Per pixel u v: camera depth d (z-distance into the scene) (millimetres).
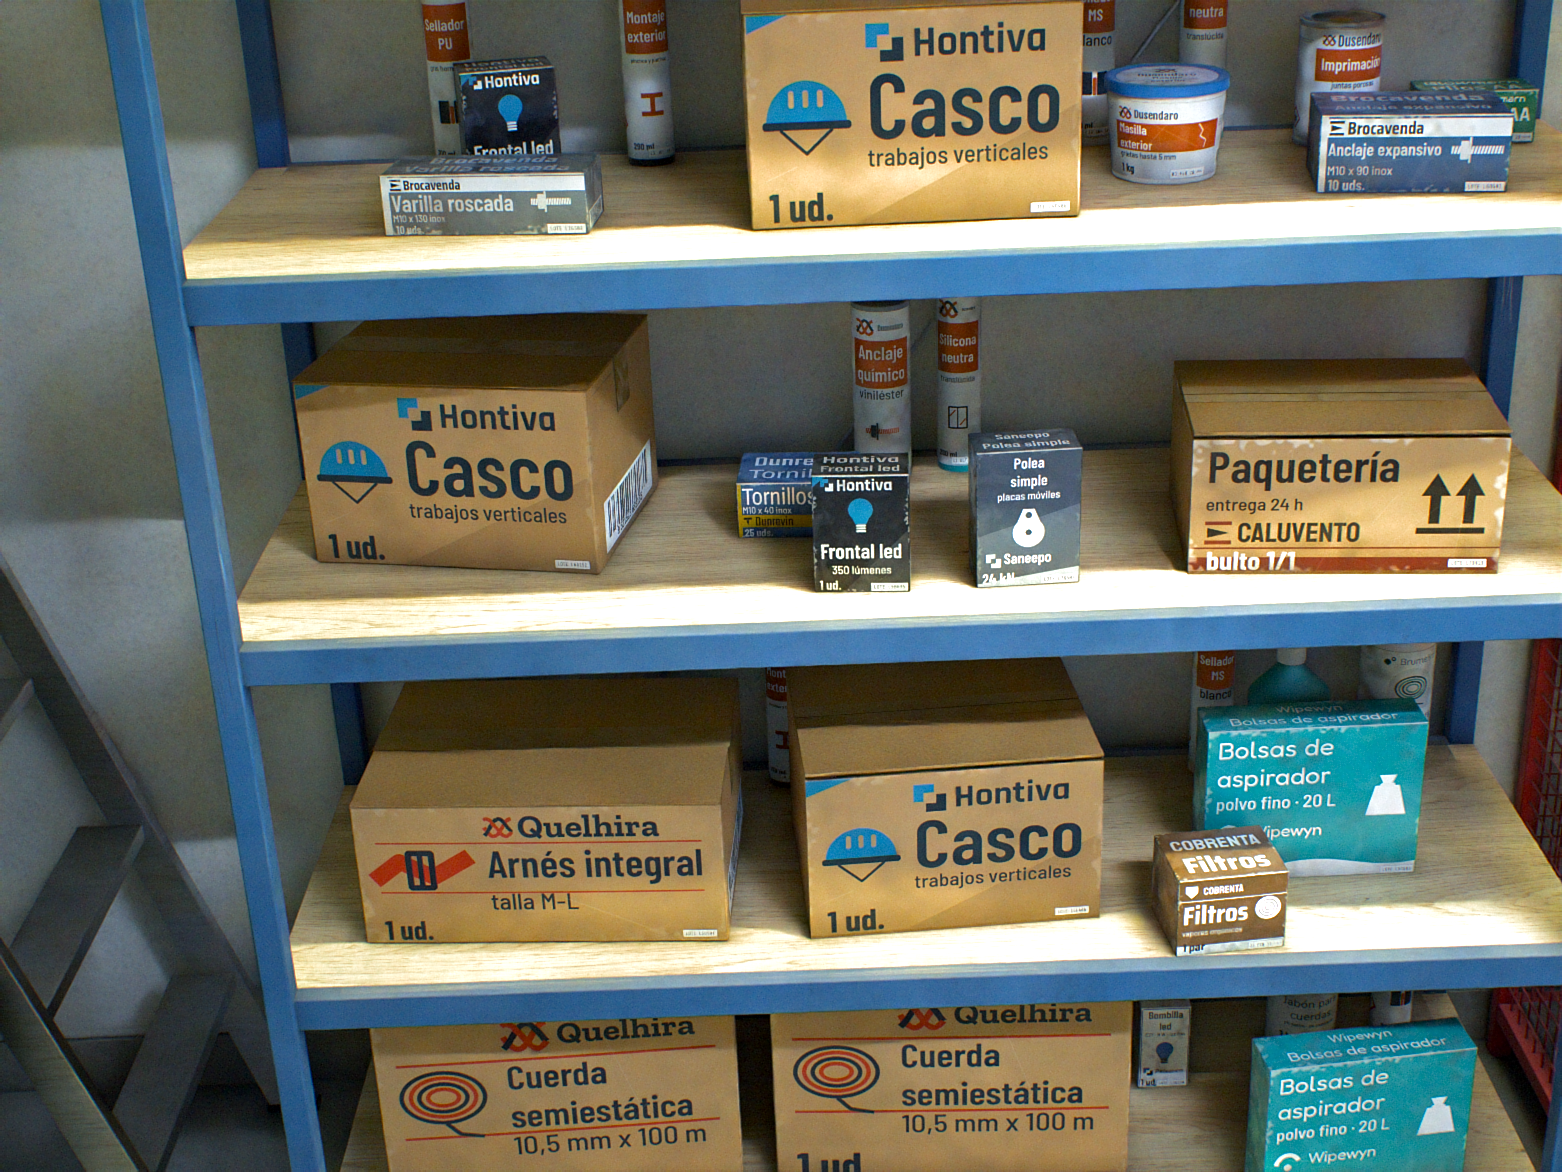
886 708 2328
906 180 1986
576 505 2156
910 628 2048
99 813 2705
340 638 2070
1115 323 2455
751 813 2529
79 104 2341
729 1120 2426
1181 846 2253
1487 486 2073
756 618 2077
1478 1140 2503
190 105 2343
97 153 2364
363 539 2219
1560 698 2658
